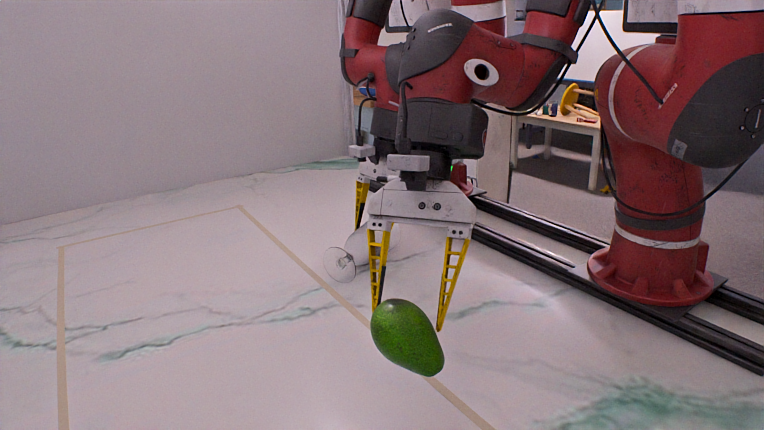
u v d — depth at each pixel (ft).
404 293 2.786
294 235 3.633
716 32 1.443
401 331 1.652
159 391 2.026
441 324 1.736
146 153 4.615
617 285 2.475
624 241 2.487
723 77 1.478
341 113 5.711
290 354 2.275
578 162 14.950
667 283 2.383
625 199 2.441
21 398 1.946
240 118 5.054
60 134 4.129
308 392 2.024
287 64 5.173
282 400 1.979
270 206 4.261
